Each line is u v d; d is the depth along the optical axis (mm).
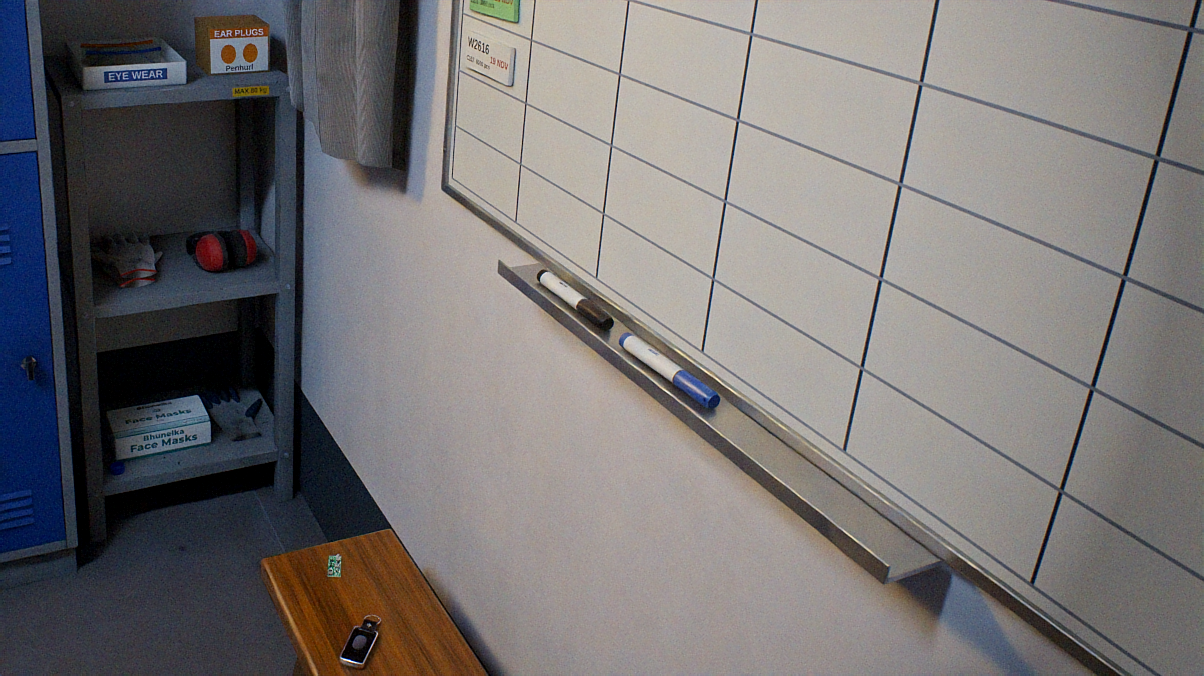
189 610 2152
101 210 2462
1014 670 791
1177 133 635
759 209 986
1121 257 677
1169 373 654
